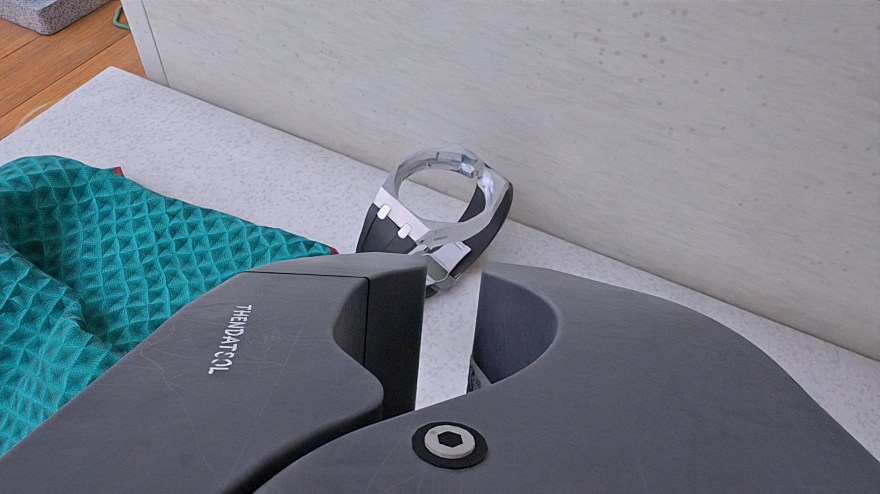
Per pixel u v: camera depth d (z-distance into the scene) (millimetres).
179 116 359
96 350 226
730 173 260
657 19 226
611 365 58
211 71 351
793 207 260
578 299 79
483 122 296
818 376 290
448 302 295
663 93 246
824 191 248
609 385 54
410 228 238
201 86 365
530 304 84
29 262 250
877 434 274
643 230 304
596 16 235
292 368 51
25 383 232
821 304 291
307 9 290
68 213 281
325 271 82
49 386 221
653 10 224
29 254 271
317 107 337
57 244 277
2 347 239
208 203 319
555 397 51
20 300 242
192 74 361
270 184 332
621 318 72
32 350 242
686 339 66
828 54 211
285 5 294
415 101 304
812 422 51
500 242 323
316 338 58
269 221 315
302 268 83
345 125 338
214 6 313
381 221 245
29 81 1651
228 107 369
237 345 55
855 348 303
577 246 327
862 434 273
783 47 215
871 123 221
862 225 252
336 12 284
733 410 51
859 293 278
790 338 302
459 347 280
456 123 303
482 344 102
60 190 279
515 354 89
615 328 68
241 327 58
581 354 60
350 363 53
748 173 257
